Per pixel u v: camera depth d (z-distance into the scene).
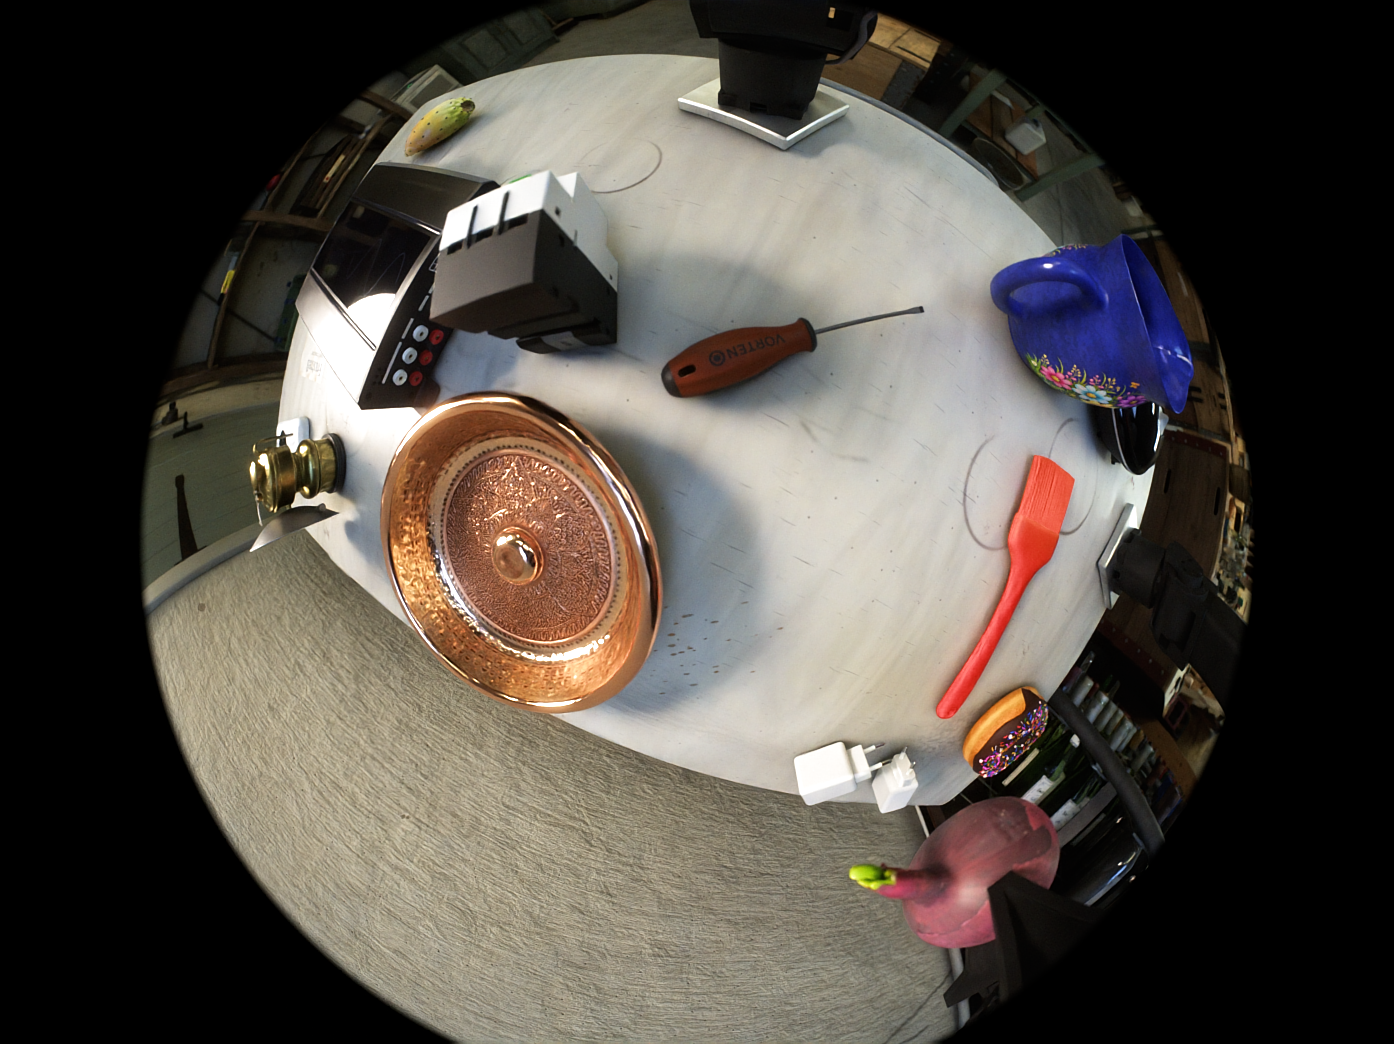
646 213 0.136
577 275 0.102
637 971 0.116
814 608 0.202
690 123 0.107
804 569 0.195
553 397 0.174
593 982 0.093
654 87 0.089
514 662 0.217
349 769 0.149
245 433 0.291
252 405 0.353
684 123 0.107
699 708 0.233
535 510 0.192
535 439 0.176
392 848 0.119
